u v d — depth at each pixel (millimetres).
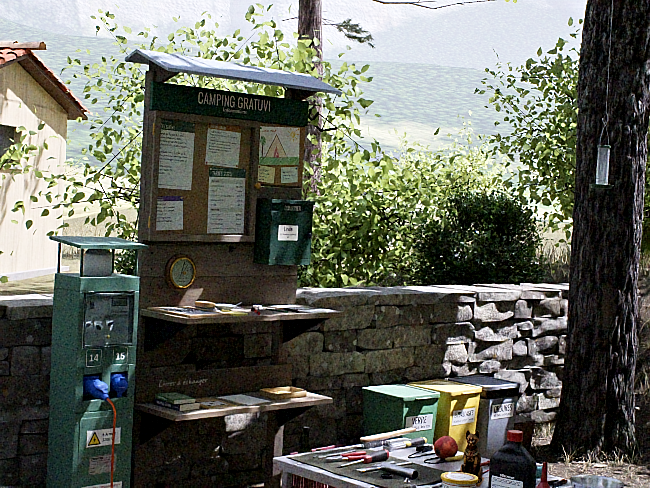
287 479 3404
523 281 8577
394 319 6270
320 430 5969
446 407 5964
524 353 7099
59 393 4597
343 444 5837
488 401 6196
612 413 6592
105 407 4610
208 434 5450
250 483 5639
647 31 6589
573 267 6716
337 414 6033
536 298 7155
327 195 9196
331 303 5943
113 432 4442
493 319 6884
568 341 6694
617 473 6259
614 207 6560
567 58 10847
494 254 8201
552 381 7334
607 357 6557
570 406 6618
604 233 6555
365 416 5918
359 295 6089
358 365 6097
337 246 8484
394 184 8425
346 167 8464
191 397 4912
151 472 5236
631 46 6579
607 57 6617
